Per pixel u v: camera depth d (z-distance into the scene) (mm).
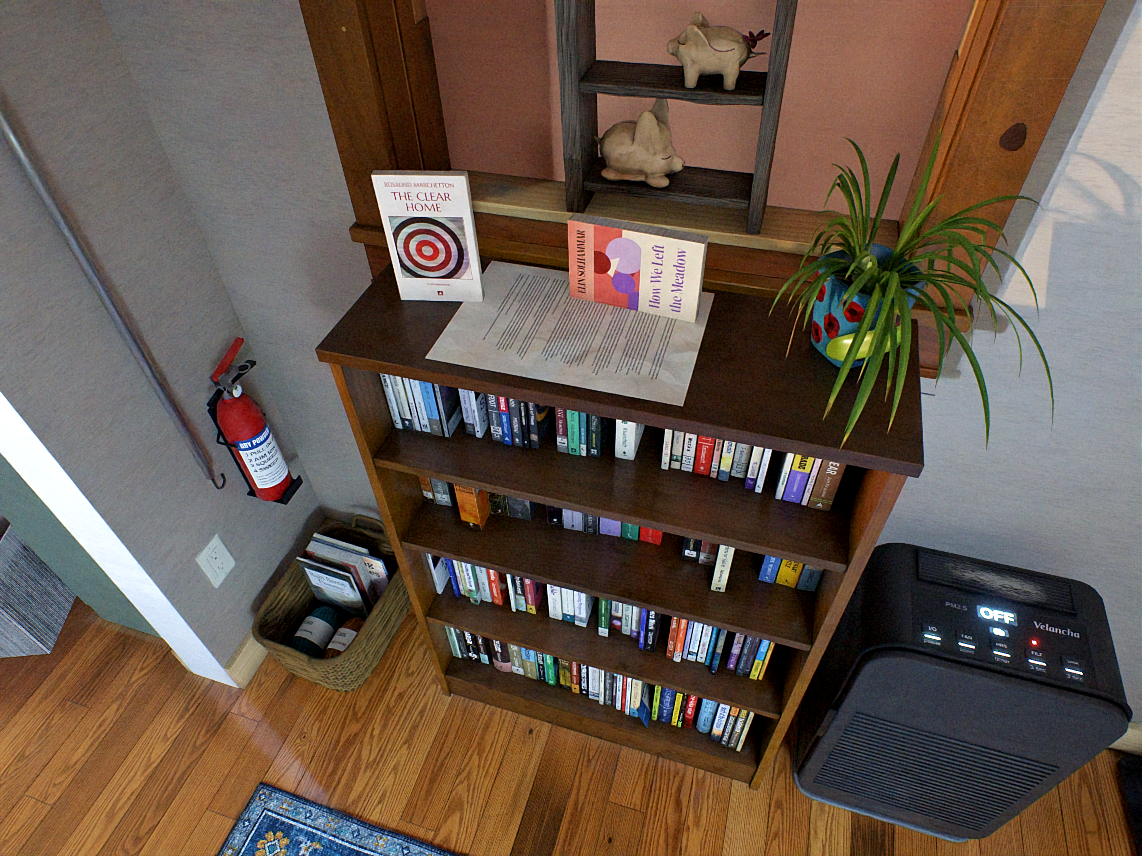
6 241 1009
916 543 1340
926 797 1347
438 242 944
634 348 924
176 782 1590
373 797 1554
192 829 1521
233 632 1678
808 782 1466
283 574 1829
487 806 1533
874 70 976
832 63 985
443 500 1303
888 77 976
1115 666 1060
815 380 870
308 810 1532
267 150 1167
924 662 1066
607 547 1235
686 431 843
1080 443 1084
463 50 1129
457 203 901
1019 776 1193
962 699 1094
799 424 819
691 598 1160
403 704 1697
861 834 1472
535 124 1177
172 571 1448
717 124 1089
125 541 1318
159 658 1801
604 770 1577
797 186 1117
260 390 1602
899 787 1358
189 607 1517
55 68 1028
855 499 981
